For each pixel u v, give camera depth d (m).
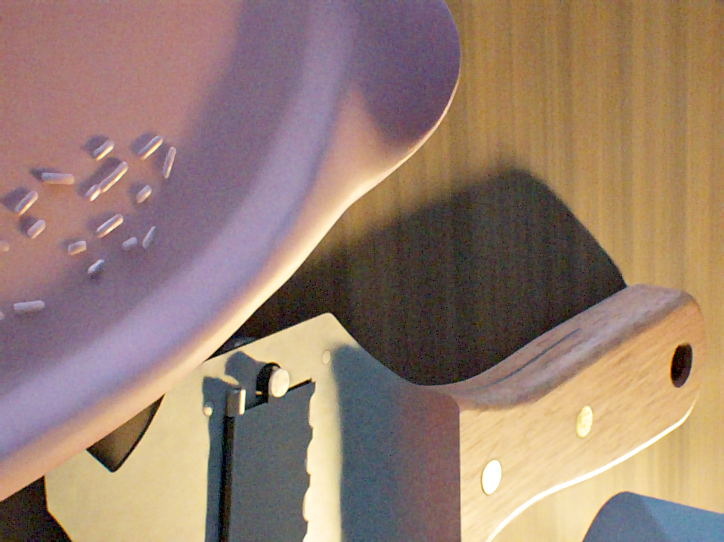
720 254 0.472
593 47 0.394
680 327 0.412
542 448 0.365
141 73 0.182
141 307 0.187
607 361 0.383
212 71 0.191
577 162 0.396
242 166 0.198
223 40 0.192
